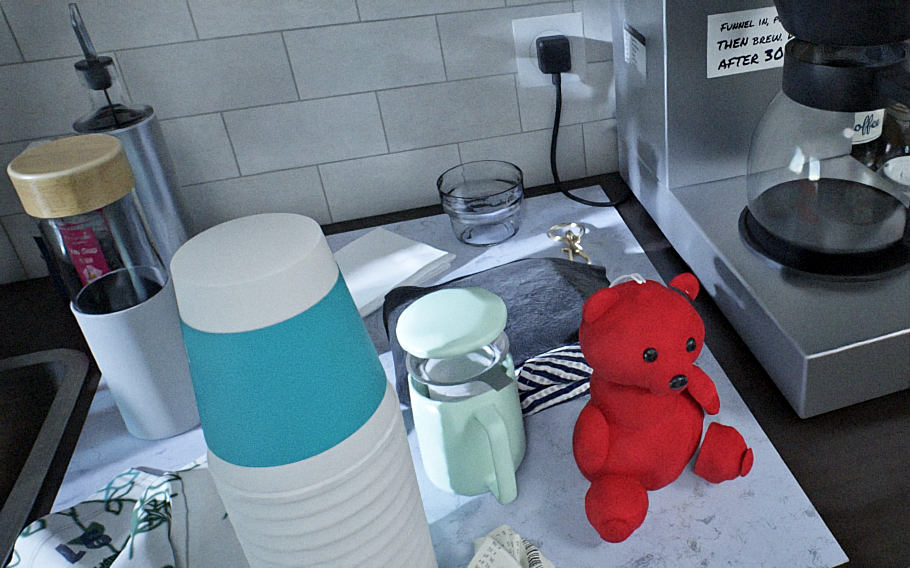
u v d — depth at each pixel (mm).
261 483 351
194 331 326
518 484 553
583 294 656
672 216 778
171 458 583
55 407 633
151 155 684
